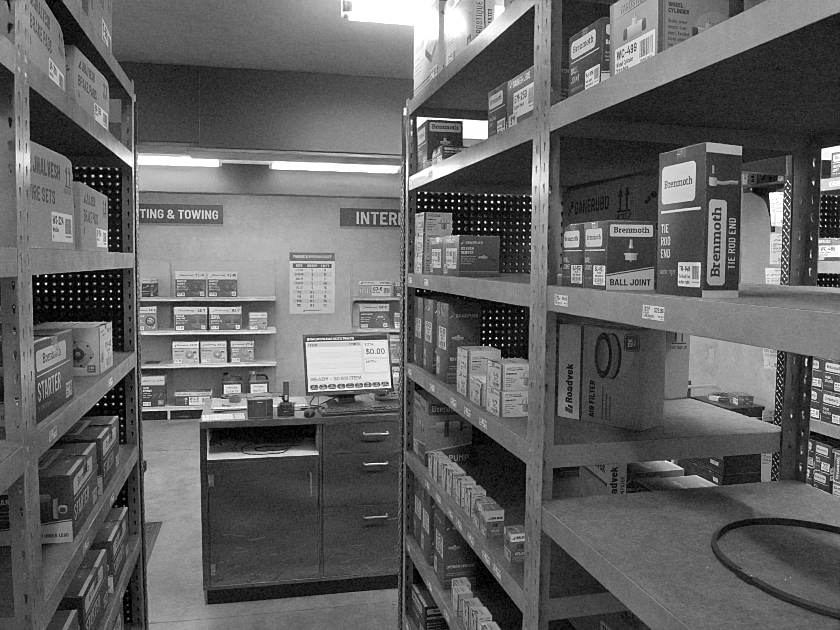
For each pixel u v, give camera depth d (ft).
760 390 17.139
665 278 3.343
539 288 4.565
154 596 12.927
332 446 12.803
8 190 3.836
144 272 28.143
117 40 10.156
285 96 11.886
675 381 6.291
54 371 4.689
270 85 11.818
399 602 8.873
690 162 3.138
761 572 3.562
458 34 6.575
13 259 3.703
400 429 8.733
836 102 3.944
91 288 7.880
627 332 5.140
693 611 3.161
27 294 3.930
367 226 30.282
